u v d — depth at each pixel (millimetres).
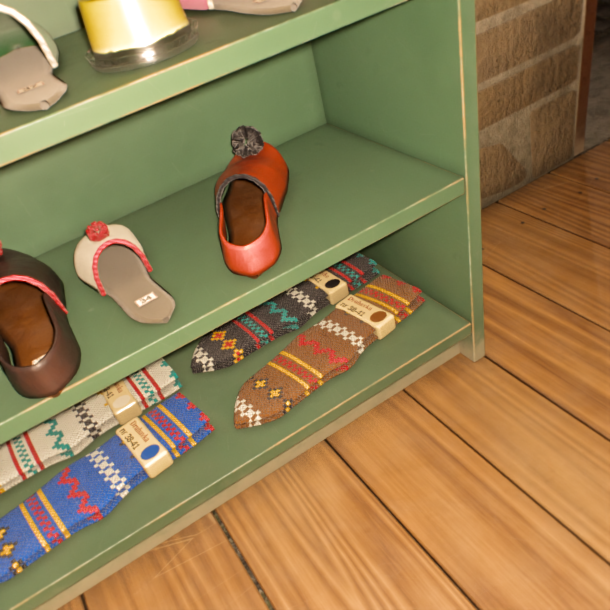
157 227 768
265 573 707
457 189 697
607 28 1803
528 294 975
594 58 1647
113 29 472
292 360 821
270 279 622
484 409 819
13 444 817
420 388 873
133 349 582
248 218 717
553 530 670
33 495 742
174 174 825
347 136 854
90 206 787
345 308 880
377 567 683
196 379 875
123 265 697
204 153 833
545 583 629
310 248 650
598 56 1651
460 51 604
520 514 693
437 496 734
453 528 698
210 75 488
